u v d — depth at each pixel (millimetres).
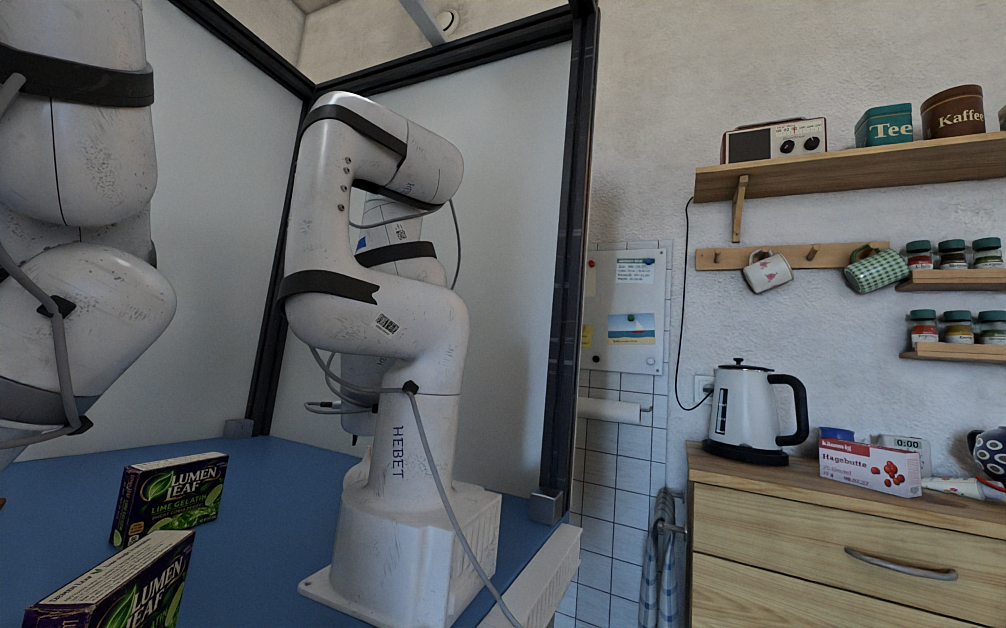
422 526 298
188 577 328
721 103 1244
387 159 398
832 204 1074
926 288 943
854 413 979
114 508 442
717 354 1128
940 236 969
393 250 477
